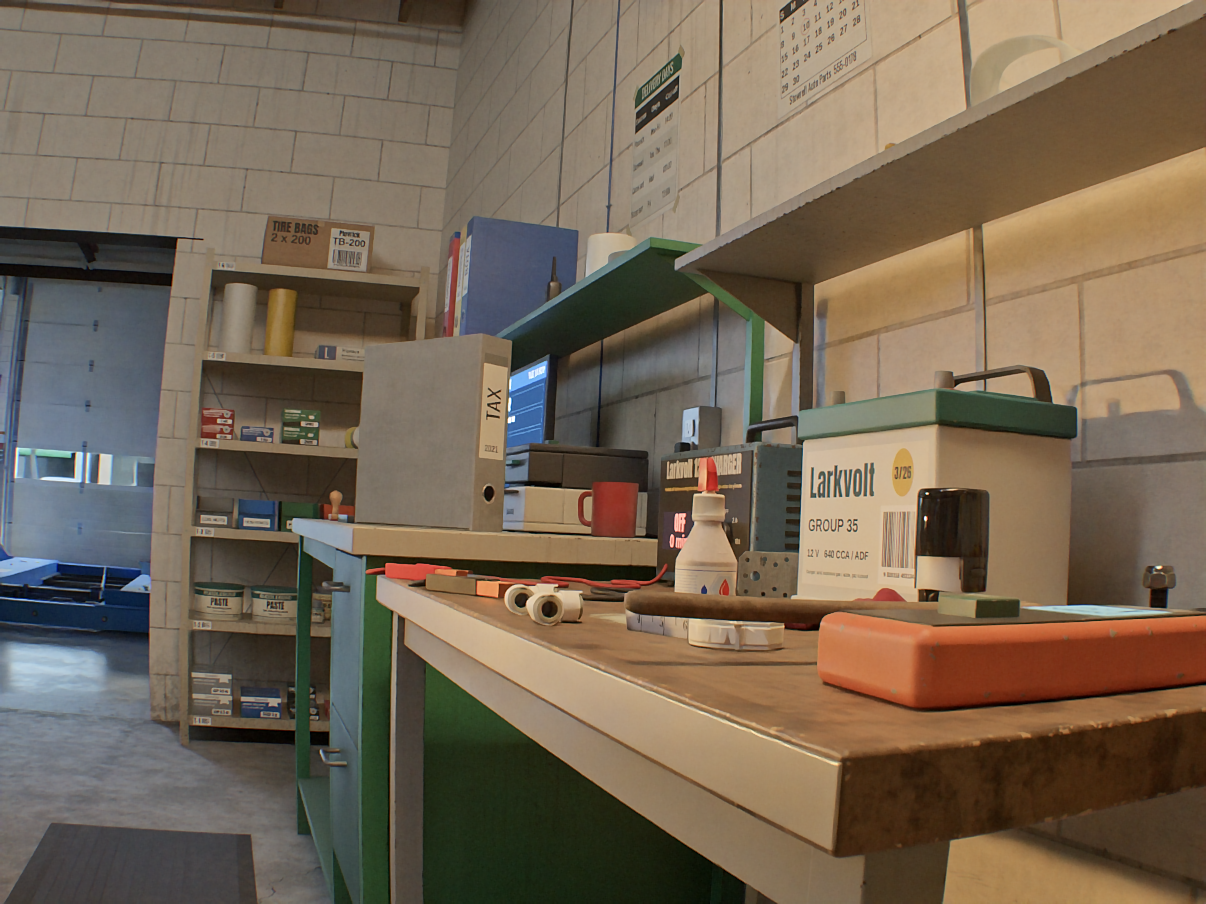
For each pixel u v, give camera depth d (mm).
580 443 2663
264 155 4486
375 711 1466
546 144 3183
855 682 480
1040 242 1145
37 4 4106
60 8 4146
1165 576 716
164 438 4277
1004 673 441
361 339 4610
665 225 2232
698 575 814
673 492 1436
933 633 433
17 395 12139
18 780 2922
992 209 1164
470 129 4361
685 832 530
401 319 4660
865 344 1492
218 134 4412
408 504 1794
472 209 4153
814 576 1036
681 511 1407
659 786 566
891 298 1435
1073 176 1021
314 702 4123
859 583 963
